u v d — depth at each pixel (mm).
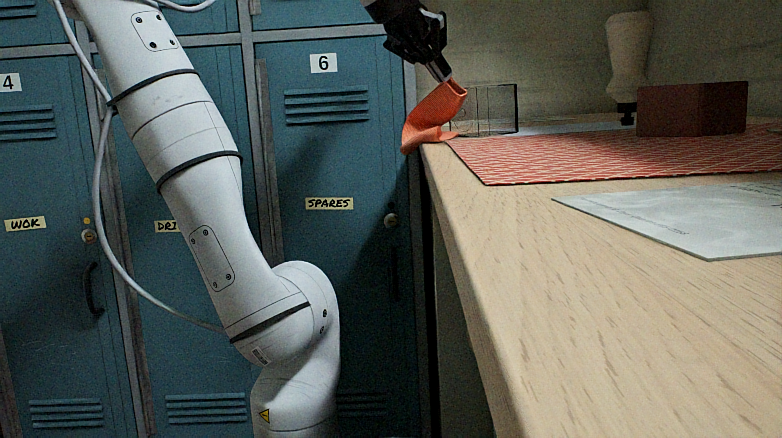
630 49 939
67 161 1199
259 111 1160
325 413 631
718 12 1180
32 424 1322
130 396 1300
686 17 1314
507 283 210
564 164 516
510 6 1536
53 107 1178
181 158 580
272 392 630
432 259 1276
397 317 1244
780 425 115
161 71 587
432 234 1199
